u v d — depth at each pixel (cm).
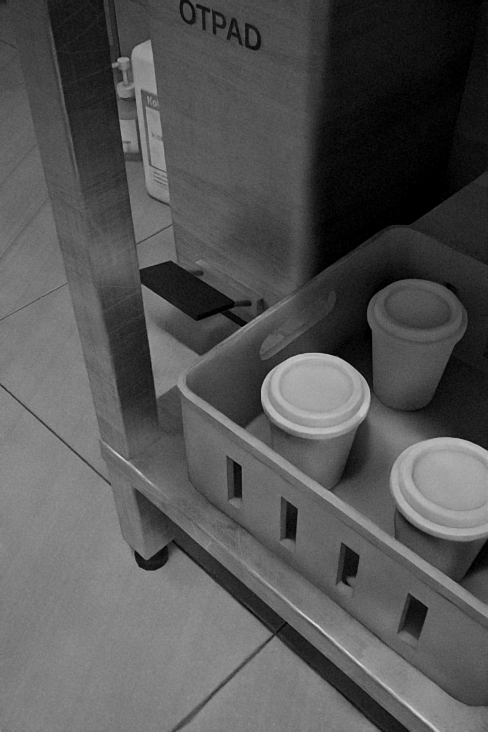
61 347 110.0
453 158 112.1
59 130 48.4
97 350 62.1
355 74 79.2
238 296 103.9
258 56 79.6
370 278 75.5
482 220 79.8
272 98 81.3
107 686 76.7
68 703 75.6
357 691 75.9
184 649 79.2
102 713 74.9
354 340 79.7
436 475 55.7
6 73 169.7
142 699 75.8
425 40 85.0
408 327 65.7
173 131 96.7
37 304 116.4
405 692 55.7
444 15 85.1
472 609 47.5
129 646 79.5
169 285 98.2
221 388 65.8
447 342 65.8
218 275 105.2
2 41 181.6
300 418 59.3
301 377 62.6
